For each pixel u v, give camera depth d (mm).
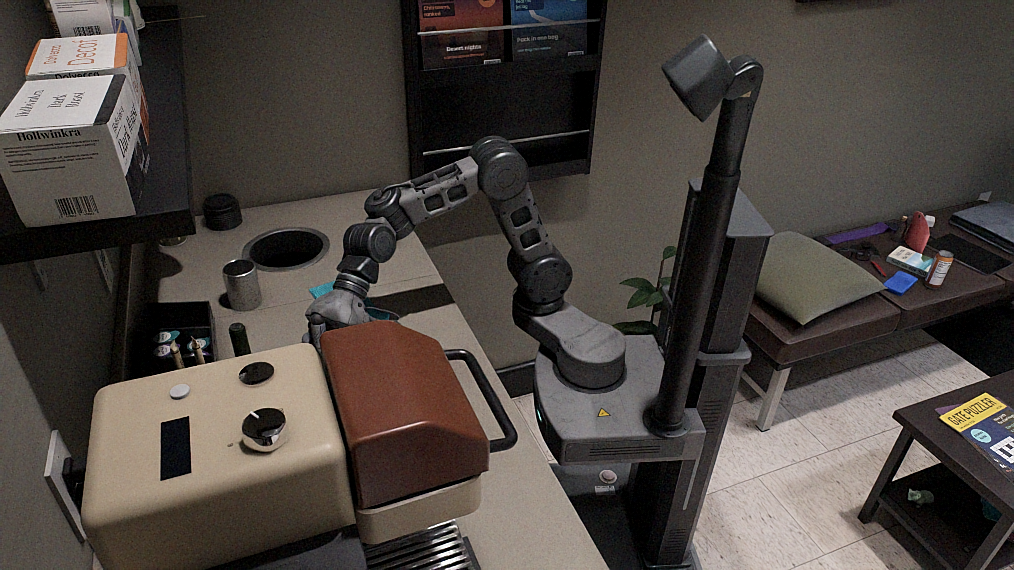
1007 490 1655
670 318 1433
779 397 2318
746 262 1184
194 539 587
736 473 2249
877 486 2015
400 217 1226
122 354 1126
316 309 1124
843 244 2594
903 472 2270
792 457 2311
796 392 2573
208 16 1488
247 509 592
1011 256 2553
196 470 577
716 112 2170
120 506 548
